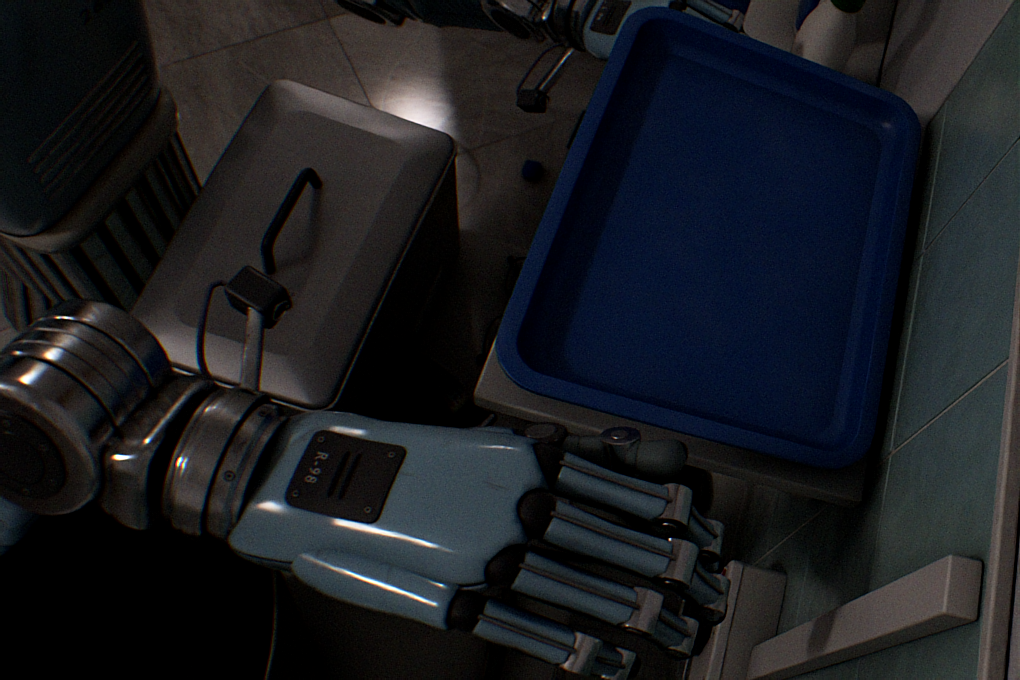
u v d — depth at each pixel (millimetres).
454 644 765
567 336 508
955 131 627
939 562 372
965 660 358
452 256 867
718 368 541
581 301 520
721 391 536
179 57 1650
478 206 1832
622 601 353
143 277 852
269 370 603
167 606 592
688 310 548
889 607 409
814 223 615
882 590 425
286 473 322
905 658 416
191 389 326
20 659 465
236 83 1690
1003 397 406
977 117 587
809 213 617
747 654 641
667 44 620
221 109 1655
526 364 476
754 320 565
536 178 1917
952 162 609
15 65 536
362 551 321
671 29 615
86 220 714
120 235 782
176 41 1659
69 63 607
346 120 701
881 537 502
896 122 671
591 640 345
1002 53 581
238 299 376
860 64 1056
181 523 304
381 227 682
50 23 561
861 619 440
